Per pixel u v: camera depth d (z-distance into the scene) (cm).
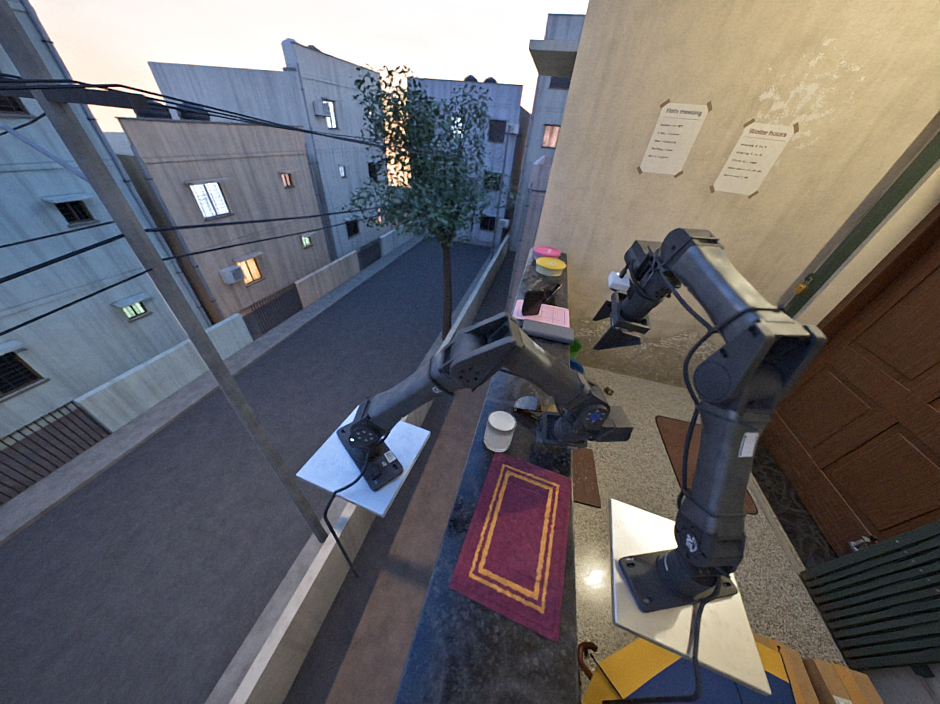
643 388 227.2
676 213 166.1
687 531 45.5
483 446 70.6
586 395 49.2
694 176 154.6
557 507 59.9
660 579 49.5
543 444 72.4
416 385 49.2
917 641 94.8
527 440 73.0
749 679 41.5
